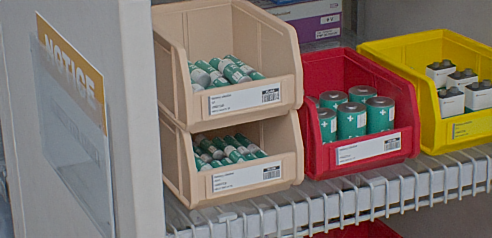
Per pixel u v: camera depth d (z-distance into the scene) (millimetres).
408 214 1346
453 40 1084
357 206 942
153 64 806
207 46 989
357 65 1031
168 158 931
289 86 889
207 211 1247
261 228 907
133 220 851
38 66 1075
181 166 902
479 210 1201
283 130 929
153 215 850
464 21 1161
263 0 1309
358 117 950
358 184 1430
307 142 937
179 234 878
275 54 916
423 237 1323
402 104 968
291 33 882
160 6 956
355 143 938
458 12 1168
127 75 800
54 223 1145
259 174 906
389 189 955
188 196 899
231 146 960
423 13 1231
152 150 830
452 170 979
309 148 940
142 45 797
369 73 1015
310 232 930
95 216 971
